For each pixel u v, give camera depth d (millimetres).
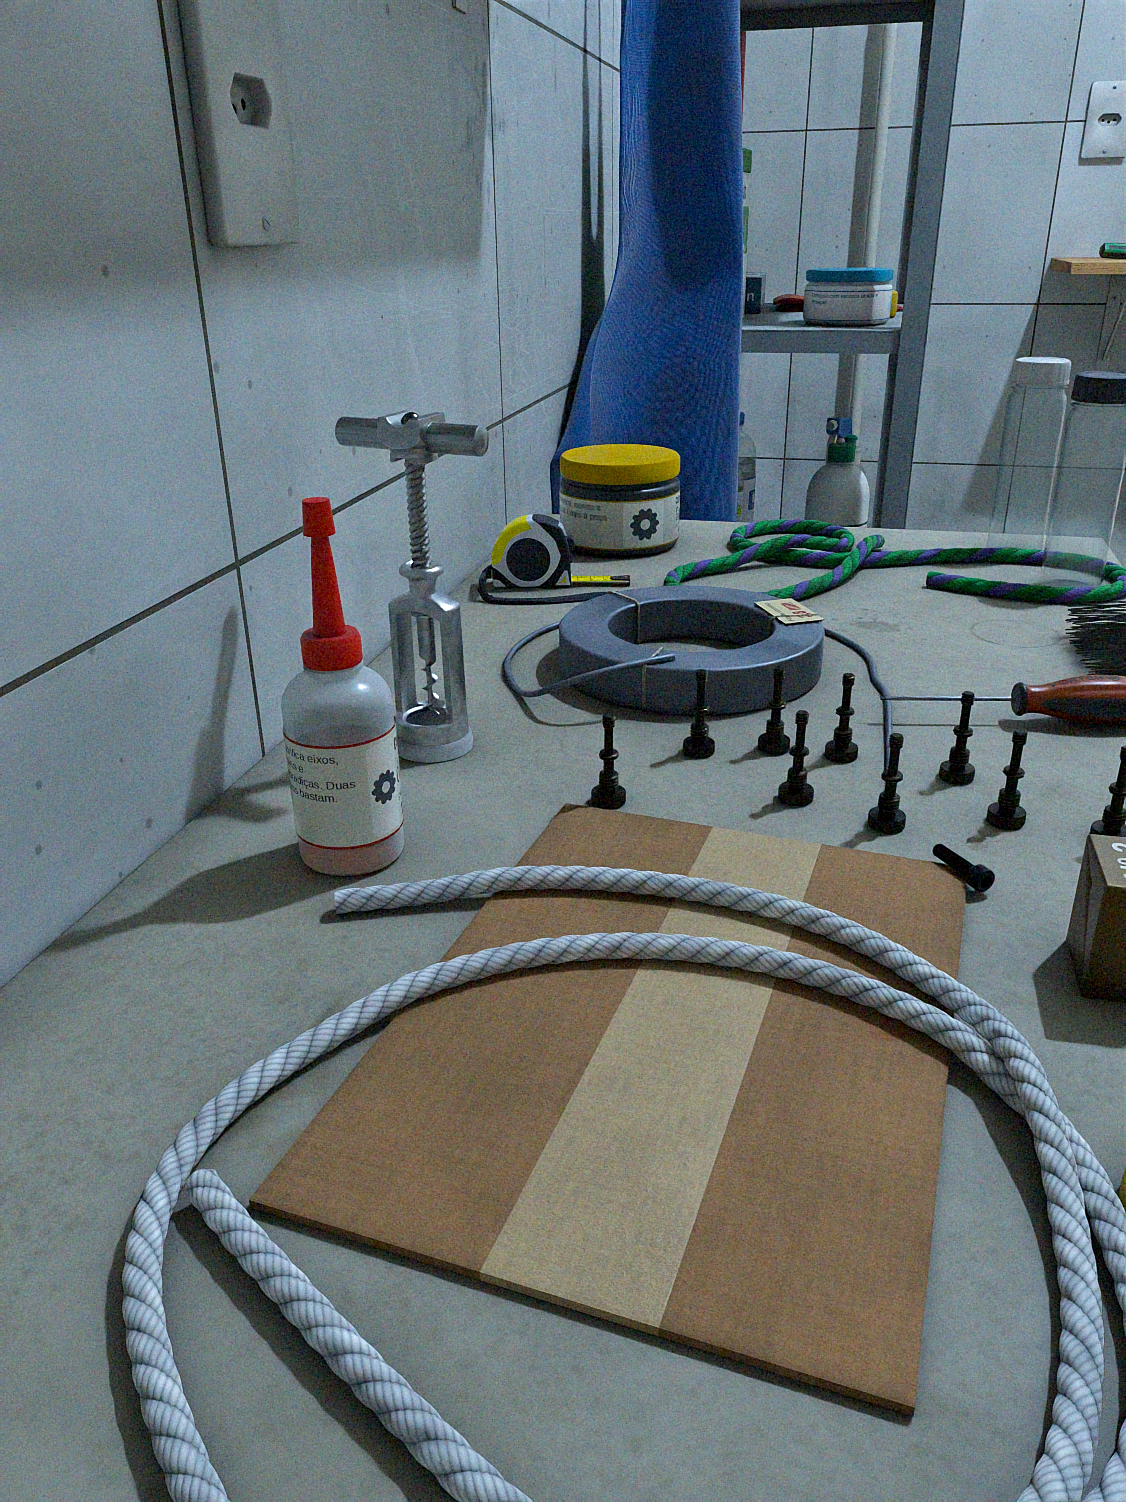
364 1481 247
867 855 480
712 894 442
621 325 1197
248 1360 274
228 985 410
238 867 486
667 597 736
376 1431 257
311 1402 264
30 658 416
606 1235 302
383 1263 299
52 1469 251
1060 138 2015
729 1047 370
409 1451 249
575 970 409
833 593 831
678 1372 269
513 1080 357
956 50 1256
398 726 581
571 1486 246
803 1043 371
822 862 475
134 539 471
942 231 2119
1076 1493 228
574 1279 289
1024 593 803
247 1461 252
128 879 478
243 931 442
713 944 407
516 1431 257
